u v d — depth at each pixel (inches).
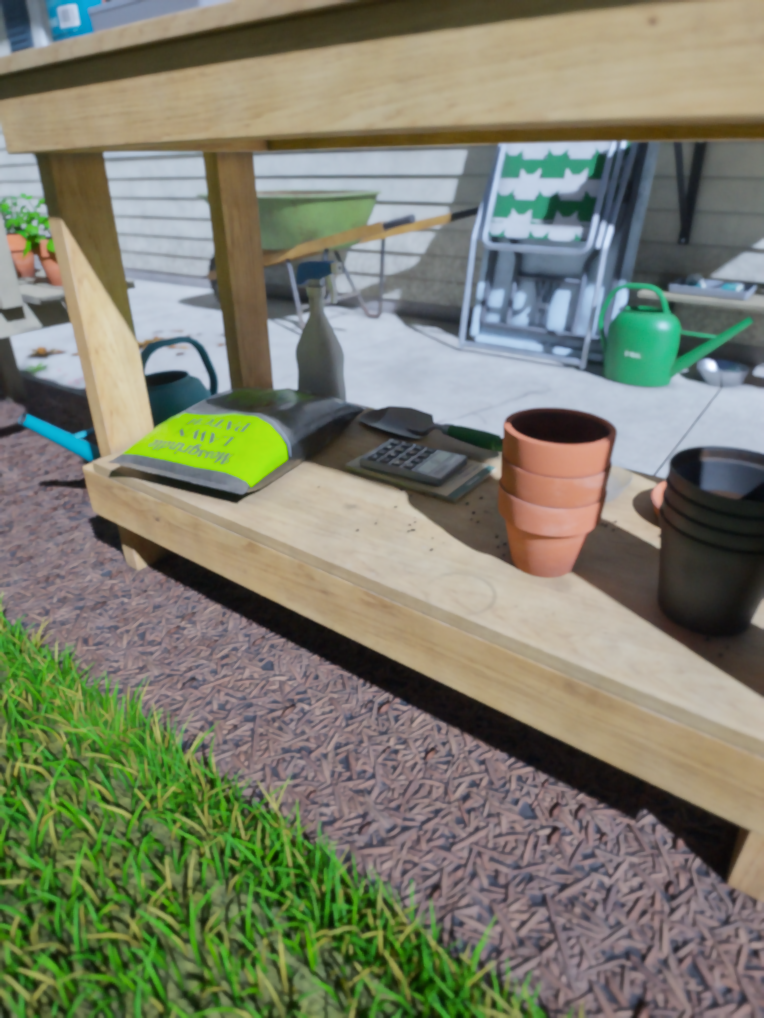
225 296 47.14
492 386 87.28
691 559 23.86
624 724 23.75
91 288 37.95
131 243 170.77
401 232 113.55
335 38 20.05
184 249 159.11
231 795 27.69
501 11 16.93
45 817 27.65
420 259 121.22
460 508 34.83
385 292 128.54
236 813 27.29
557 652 24.54
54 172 34.41
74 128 29.39
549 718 25.90
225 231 44.71
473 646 26.90
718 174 87.73
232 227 45.09
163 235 162.23
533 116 17.51
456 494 35.70
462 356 100.84
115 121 27.55
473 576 29.13
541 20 16.45
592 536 32.06
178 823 27.40
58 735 32.69
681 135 29.51
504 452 27.41
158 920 24.29
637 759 24.01
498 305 103.88
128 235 170.54
